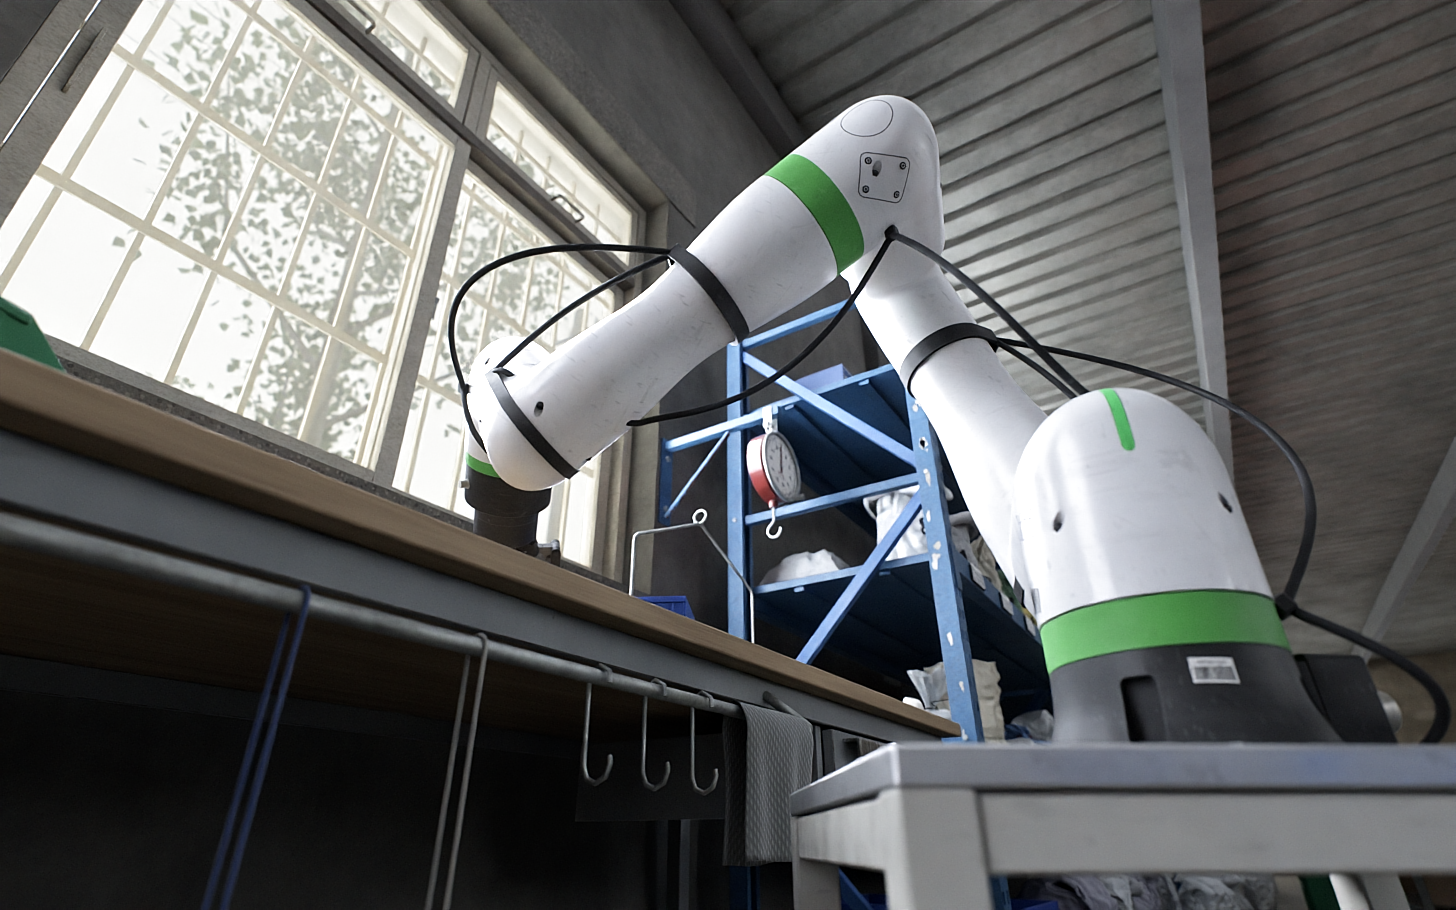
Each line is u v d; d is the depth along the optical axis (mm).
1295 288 4846
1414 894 5349
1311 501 527
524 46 2004
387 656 788
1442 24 3252
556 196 2072
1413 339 5290
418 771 1197
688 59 2956
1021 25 3253
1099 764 277
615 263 2279
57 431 357
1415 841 270
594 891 1442
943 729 1319
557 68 2096
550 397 666
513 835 1318
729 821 689
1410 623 12182
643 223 2494
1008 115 3656
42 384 345
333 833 1062
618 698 1020
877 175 675
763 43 3361
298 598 384
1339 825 272
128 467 391
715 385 2425
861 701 1048
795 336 3168
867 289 833
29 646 748
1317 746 284
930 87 3558
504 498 821
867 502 2023
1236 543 436
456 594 547
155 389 1110
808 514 2794
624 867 1526
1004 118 3671
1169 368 5610
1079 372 5670
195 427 397
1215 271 4256
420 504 1326
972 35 3293
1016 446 689
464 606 551
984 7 3183
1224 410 5627
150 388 1105
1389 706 444
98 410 361
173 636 712
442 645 454
